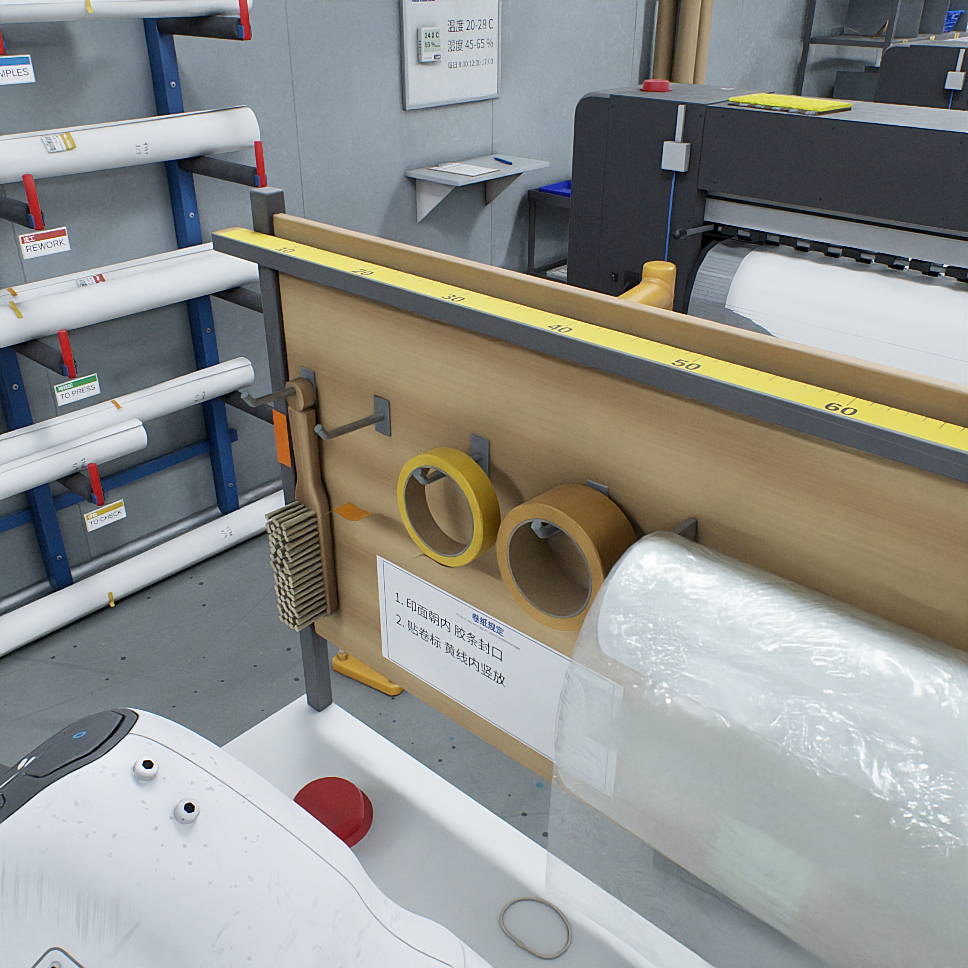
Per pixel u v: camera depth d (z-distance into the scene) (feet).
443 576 2.935
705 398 1.882
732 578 1.817
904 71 14.323
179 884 0.743
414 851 3.210
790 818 1.614
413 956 0.844
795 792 1.606
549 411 2.382
